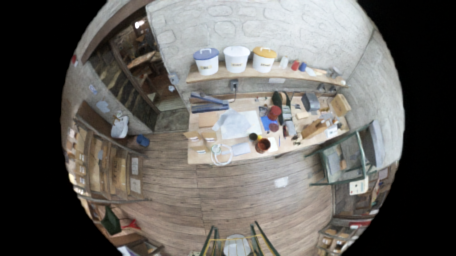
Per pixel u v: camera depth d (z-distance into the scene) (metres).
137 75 2.835
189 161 0.970
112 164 0.957
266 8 0.450
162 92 2.594
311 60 0.850
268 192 1.533
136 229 0.762
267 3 0.410
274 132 1.120
